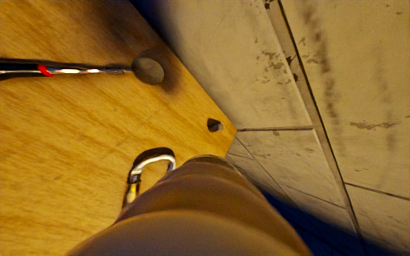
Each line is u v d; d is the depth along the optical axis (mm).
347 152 170
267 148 300
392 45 81
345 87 113
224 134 243
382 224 267
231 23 126
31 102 96
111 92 131
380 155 146
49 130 100
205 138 209
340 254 921
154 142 152
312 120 165
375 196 208
